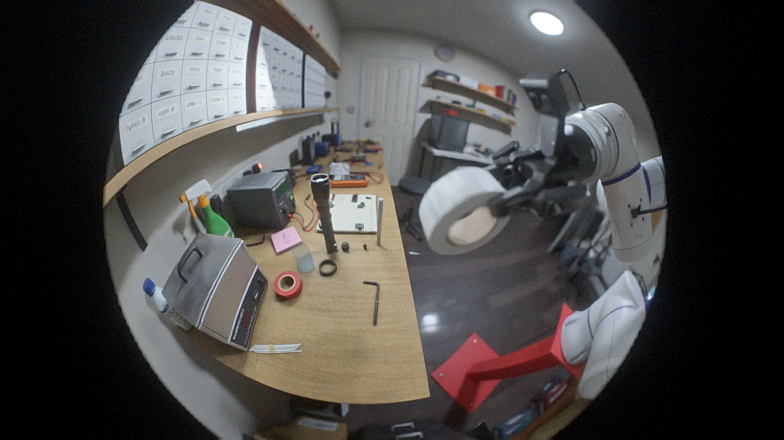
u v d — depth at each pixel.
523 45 0.662
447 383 0.544
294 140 0.876
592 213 0.702
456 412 0.352
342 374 0.161
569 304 0.759
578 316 0.164
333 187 0.653
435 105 1.921
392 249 0.405
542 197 0.094
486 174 0.144
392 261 0.373
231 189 0.329
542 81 0.060
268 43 0.207
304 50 0.549
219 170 0.326
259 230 0.407
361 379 0.157
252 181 0.371
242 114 0.243
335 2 0.573
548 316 0.763
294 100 0.489
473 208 0.136
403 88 1.778
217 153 0.303
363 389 0.142
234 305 0.154
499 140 2.219
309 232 0.429
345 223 0.457
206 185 0.223
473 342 0.764
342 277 0.324
